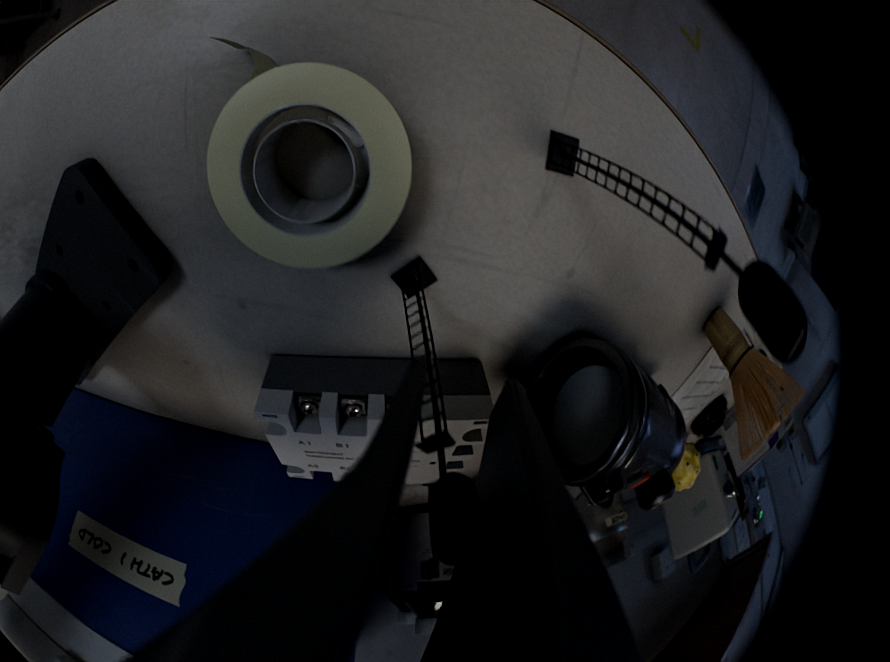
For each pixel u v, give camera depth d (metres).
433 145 0.071
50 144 0.056
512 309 0.110
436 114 0.064
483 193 0.079
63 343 0.096
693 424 0.181
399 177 0.062
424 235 0.092
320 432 0.124
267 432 0.129
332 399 0.118
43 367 0.082
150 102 0.058
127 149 0.069
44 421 0.091
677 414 0.094
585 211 0.075
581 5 0.246
